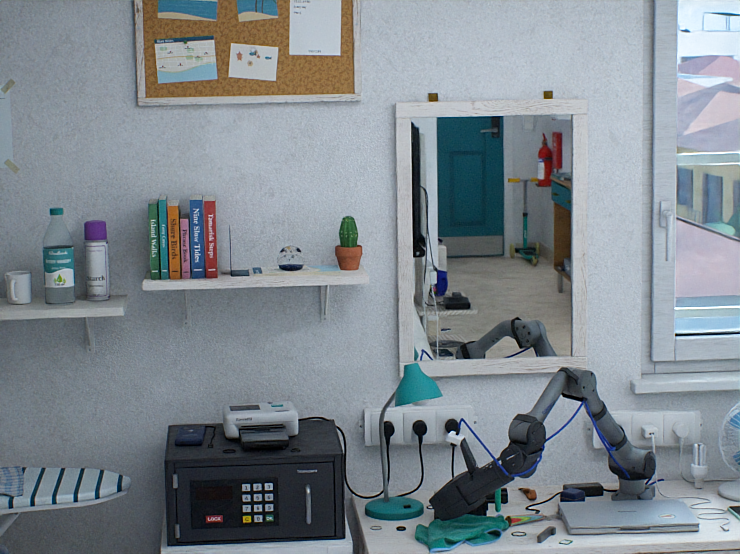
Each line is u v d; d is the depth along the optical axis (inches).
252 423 173.47
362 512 178.31
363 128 180.11
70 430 182.14
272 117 179.13
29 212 178.43
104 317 180.69
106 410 182.15
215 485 167.38
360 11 178.31
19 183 177.91
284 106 179.07
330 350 183.26
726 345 188.25
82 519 183.65
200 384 182.60
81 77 176.88
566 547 165.94
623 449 178.04
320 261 181.77
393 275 182.66
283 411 174.25
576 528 169.50
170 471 166.88
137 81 176.74
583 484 183.19
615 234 184.05
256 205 180.33
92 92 177.19
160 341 181.57
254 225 180.62
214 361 182.37
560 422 186.58
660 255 186.15
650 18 183.16
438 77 180.00
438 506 168.53
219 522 167.96
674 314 187.27
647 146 185.16
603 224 183.78
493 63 180.27
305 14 177.30
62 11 175.75
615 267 184.58
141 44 176.17
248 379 182.96
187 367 182.22
